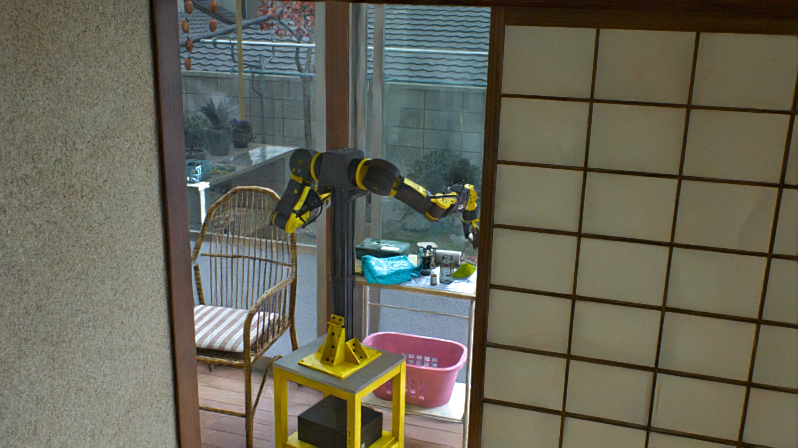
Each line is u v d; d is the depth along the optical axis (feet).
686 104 5.422
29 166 5.256
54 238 5.555
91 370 6.099
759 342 5.701
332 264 8.923
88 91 5.730
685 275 5.738
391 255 10.293
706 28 5.192
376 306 11.338
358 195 8.570
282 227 8.948
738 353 5.768
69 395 5.885
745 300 5.654
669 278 5.779
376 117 10.590
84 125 5.728
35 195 5.336
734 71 5.288
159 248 6.801
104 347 6.222
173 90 6.680
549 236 5.972
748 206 5.483
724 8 5.074
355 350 9.242
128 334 6.506
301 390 11.680
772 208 5.439
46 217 5.458
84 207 5.822
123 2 5.998
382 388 10.306
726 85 5.325
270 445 10.231
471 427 6.500
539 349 6.235
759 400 5.810
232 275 11.526
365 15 10.393
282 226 8.939
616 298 5.939
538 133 5.795
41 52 5.250
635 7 5.234
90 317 6.020
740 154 5.411
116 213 6.188
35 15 5.165
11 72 5.022
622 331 5.991
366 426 9.231
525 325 6.218
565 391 6.205
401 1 5.700
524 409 6.358
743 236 5.545
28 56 5.144
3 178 5.052
